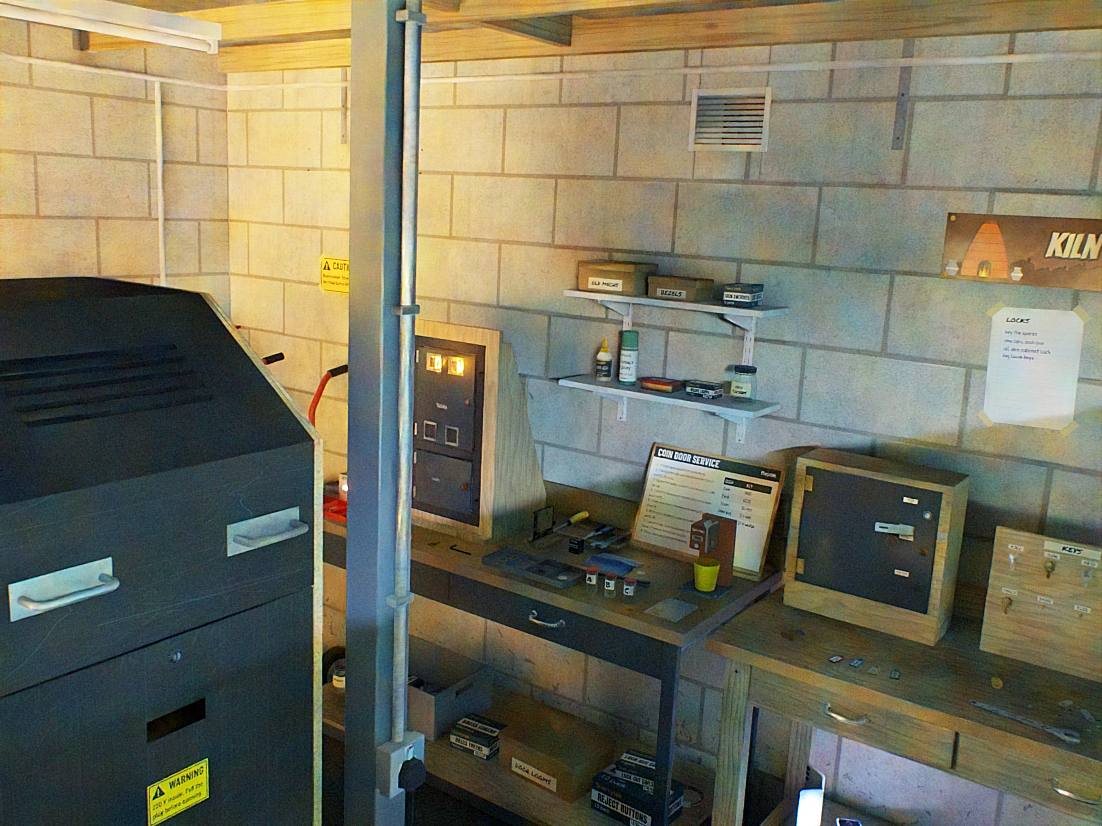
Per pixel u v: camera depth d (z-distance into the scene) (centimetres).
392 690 178.4
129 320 163.9
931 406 270.8
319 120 391.3
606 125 317.4
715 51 292.9
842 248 279.0
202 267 423.9
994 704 223.6
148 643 146.4
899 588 255.7
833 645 250.2
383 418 166.0
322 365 408.8
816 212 282.1
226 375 166.6
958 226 260.3
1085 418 249.4
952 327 264.8
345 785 183.3
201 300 177.8
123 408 149.2
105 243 387.4
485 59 339.1
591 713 352.1
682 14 292.6
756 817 319.2
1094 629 236.1
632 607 267.8
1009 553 244.9
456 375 310.7
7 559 127.5
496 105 341.3
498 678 375.3
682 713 330.1
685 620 261.0
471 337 306.0
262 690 165.6
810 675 236.0
